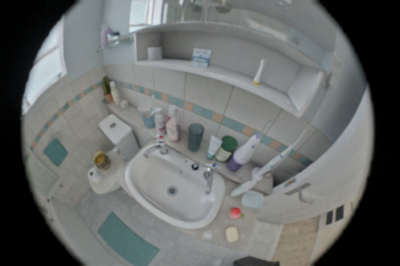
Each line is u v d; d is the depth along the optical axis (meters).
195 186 0.534
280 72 0.227
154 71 0.447
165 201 0.468
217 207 0.371
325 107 0.178
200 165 0.509
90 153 0.793
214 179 0.464
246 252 0.554
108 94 0.692
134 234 0.617
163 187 0.525
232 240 0.251
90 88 0.592
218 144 0.420
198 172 0.482
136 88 0.596
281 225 0.737
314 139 0.259
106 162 0.661
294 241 0.445
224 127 0.472
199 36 0.268
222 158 0.469
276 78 0.246
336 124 0.161
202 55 0.235
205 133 0.557
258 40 0.170
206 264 0.473
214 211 0.357
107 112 0.896
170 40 0.313
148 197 0.407
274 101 0.193
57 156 0.326
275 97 0.188
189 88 0.429
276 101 0.191
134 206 0.865
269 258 0.387
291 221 0.576
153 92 0.545
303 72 0.156
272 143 0.392
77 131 0.583
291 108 0.177
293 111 0.178
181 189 0.534
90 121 0.716
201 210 0.440
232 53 0.267
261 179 0.446
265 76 0.262
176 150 0.529
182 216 0.407
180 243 0.663
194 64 0.258
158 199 0.466
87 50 0.364
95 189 0.540
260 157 0.473
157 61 0.287
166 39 0.315
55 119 0.304
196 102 0.459
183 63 0.274
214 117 0.464
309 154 0.303
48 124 0.228
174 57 0.361
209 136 0.557
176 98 0.498
